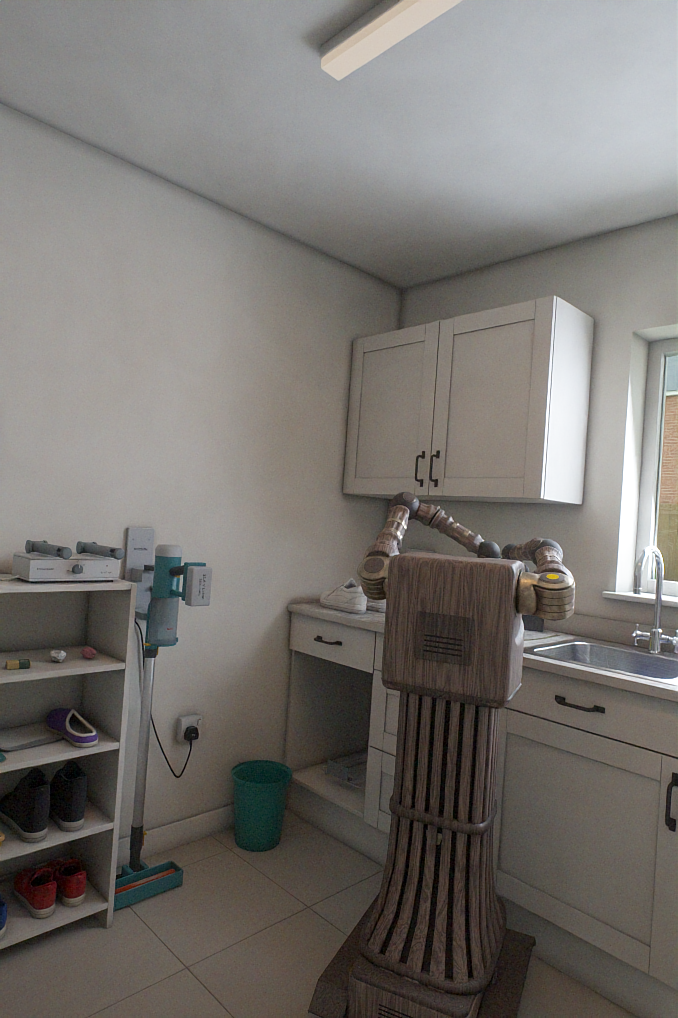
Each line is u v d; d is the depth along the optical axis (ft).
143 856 7.577
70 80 5.835
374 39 4.851
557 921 6.012
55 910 6.101
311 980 5.771
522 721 6.390
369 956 5.114
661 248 7.548
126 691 6.326
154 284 7.439
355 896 7.114
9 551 6.457
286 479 8.926
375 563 5.878
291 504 9.006
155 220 7.417
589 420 8.056
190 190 7.688
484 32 4.940
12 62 5.648
